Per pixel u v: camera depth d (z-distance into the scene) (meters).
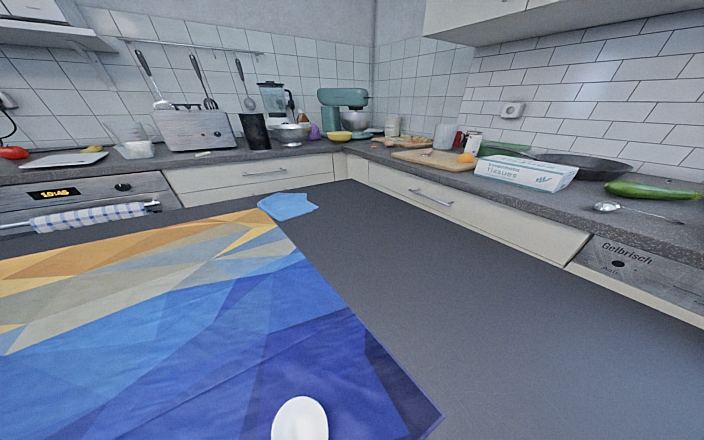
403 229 0.653
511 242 0.680
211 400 0.276
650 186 0.571
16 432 0.247
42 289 0.432
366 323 0.375
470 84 1.170
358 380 0.298
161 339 0.345
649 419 0.265
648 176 0.782
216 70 1.250
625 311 0.403
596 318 0.389
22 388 0.285
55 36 0.778
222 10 1.145
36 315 0.380
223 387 0.289
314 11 1.332
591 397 0.284
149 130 1.246
